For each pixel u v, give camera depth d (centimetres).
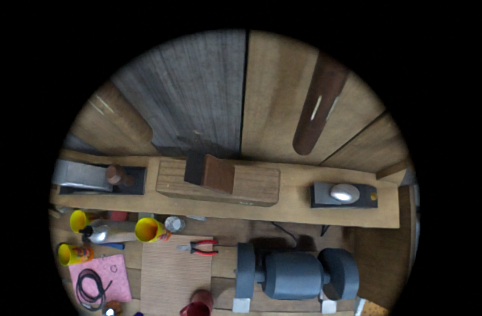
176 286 59.6
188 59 12.9
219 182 25.4
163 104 19.2
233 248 61.3
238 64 13.4
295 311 58.9
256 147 29.4
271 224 62.2
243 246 44.6
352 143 24.3
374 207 31.7
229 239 61.7
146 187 34.1
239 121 22.2
